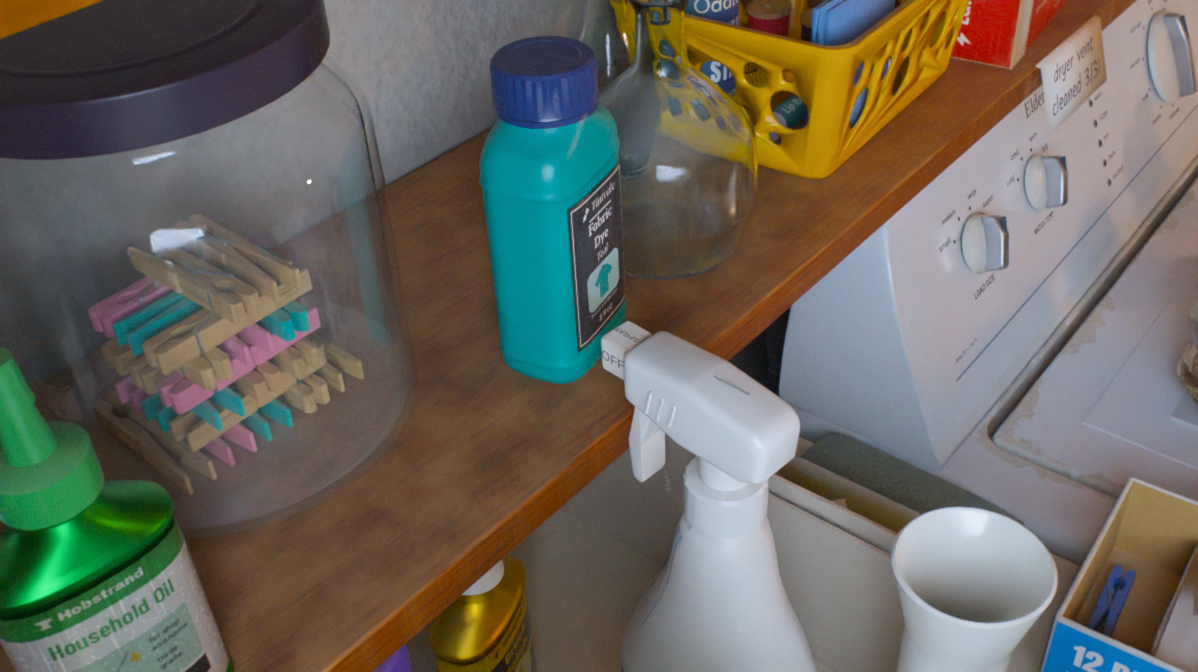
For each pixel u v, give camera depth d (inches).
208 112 14.90
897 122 28.25
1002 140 33.75
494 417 20.33
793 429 16.73
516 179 18.52
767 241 24.34
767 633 18.86
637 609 20.70
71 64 15.07
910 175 26.29
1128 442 31.83
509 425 20.14
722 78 26.93
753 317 22.62
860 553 23.52
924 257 30.87
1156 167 41.41
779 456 16.79
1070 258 36.67
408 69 26.34
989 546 20.02
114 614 14.03
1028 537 19.42
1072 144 36.82
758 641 18.82
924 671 19.69
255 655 16.48
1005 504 30.39
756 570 18.32
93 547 13.50
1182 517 27.17
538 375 20.83
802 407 33.56
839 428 33.00
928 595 20.49
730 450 16.80
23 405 12.54
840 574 24.37
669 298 22.89
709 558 18.21
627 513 28.96
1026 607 19.32
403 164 27.27
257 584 17.53
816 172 25.87
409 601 17.19
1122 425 32.31
